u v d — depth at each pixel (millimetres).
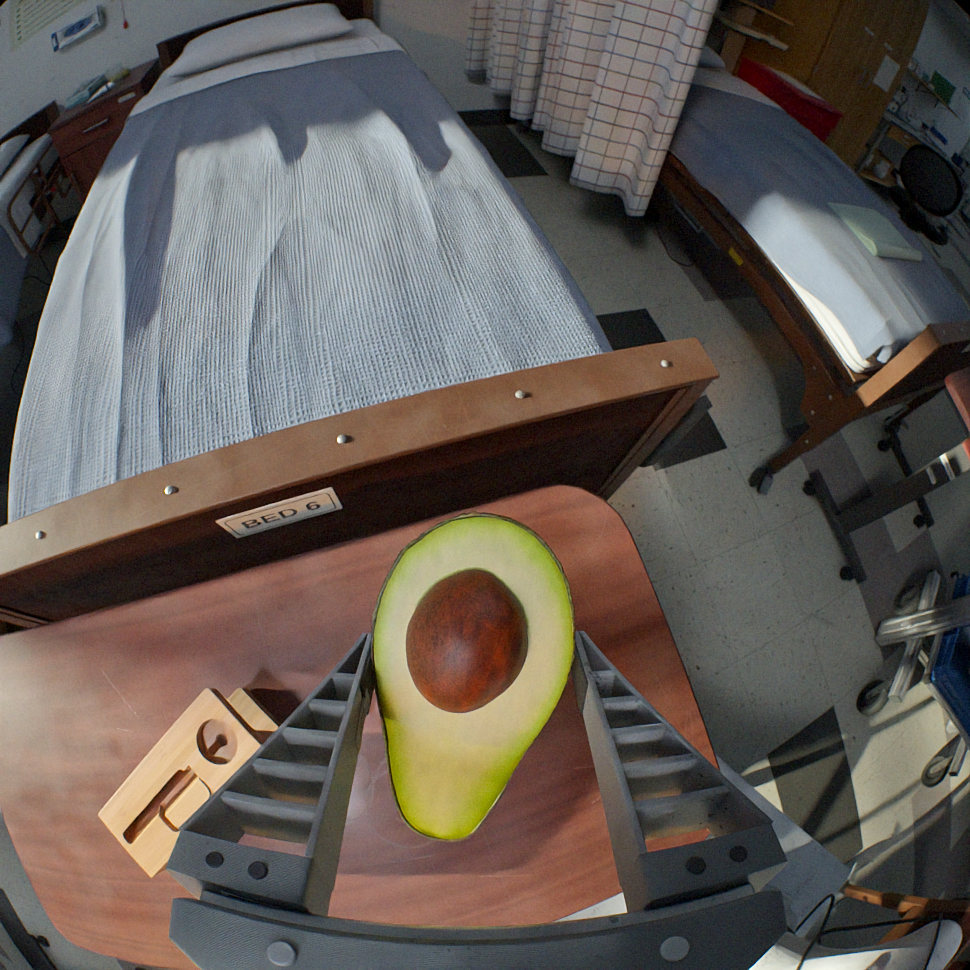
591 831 323
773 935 51
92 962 535
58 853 240
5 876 573
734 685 1138
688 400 490
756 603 1234
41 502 448
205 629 358
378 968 54
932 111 1872
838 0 869
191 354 547
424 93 882
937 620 946
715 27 1596
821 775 1035
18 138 869
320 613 375
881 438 1540
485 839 316
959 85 1316
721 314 1671
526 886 301
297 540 509
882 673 1166
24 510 439
